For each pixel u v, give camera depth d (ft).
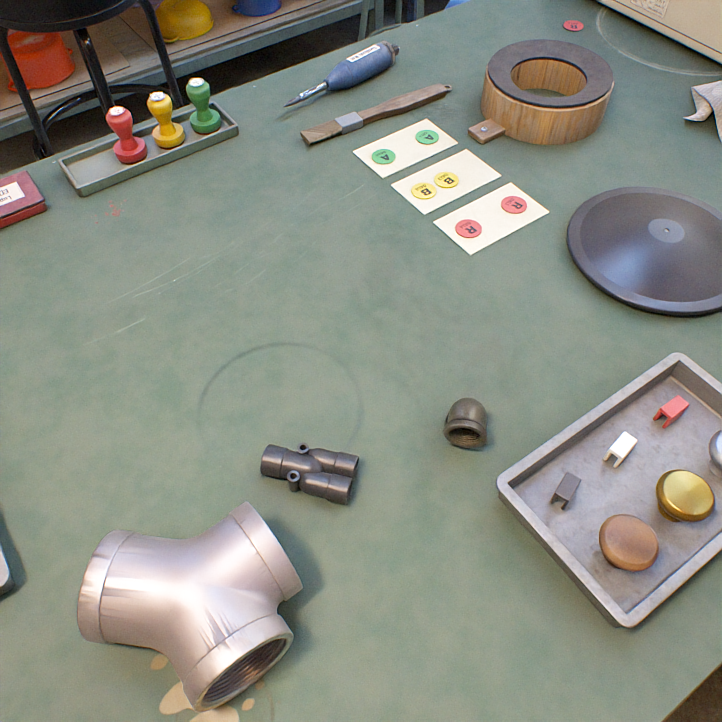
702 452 1.667
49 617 1.455
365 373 1.842
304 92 2.582
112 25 7.045
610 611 1.364
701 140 2.467
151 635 1.271
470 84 2.719
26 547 1.552
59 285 2.063
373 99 2.662
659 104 2.612
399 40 2.942
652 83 2.704
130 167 2.347
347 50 2.896
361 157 2.426
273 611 1.314
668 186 2.309
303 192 2.318
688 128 2.513
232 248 2.152
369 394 1.799
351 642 1.414
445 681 1.366
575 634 1.417
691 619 1.433
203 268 2.099
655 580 1.475
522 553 1.526
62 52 6.272
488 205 2.255
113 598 1.268
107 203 2.297
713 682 3.867
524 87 2.681
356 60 2.650
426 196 2.283
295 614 1.451
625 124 2.535
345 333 1.930
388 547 1.539
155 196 2.316
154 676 1.379
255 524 1.338
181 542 1.368
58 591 1.489
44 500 1.624
